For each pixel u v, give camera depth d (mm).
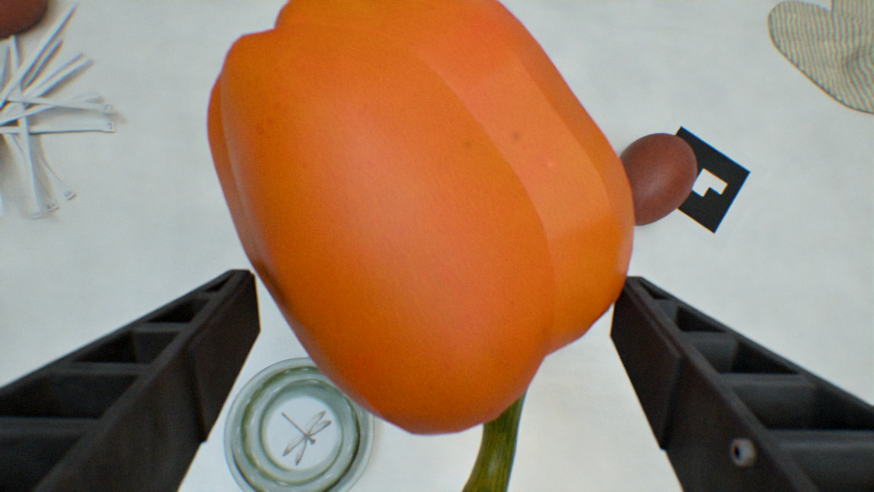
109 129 462
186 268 441
